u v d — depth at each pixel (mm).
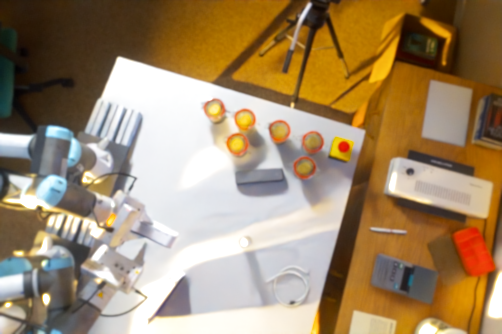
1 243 2003
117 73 1316
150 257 1205
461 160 1345
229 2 2265
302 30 2235
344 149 1191
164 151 1267
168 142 1273
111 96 1301
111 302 1179
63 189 714
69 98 2151
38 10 2249
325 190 1247
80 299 786
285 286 1192
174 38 2221
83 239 1181
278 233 1221
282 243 1215
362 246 1289
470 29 2006
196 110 1294
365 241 1292
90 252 1204
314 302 1183
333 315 1332
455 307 1254
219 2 2265
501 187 1362
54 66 2185
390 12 2260
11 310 913
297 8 2261
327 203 1239
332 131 1283
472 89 1394
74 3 2259
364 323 1242
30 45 2208
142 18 2243
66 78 2131
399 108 1378
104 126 1240
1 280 795
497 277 1250
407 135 1360
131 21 2239
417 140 1357
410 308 1253
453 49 1947
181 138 1276
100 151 1162
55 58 2194
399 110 1377
